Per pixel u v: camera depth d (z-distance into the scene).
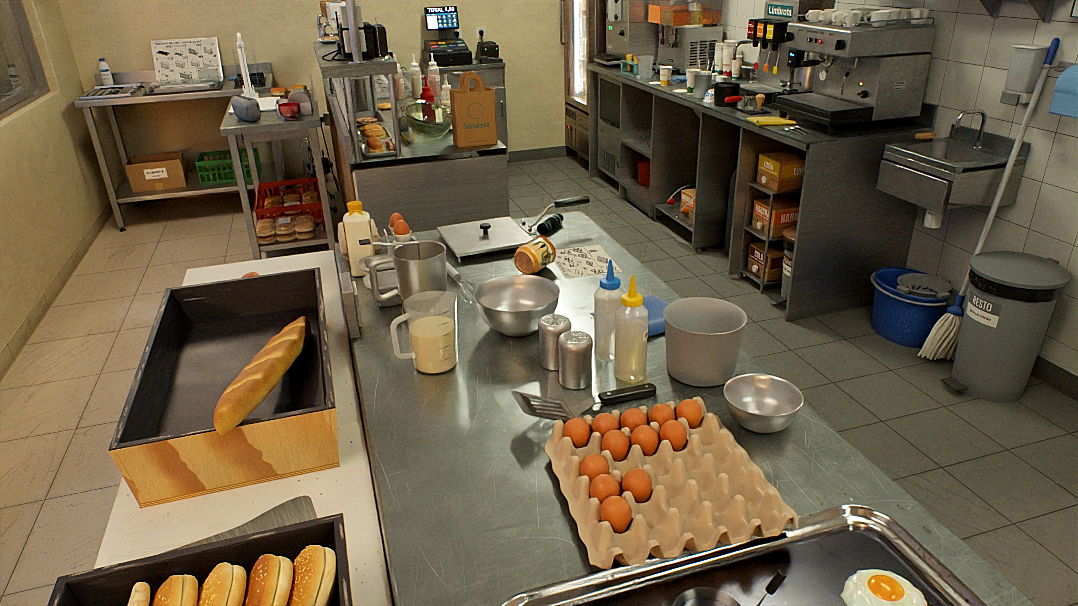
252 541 0.967
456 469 1.261
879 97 3.304
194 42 5.308
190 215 5.385
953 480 2.543
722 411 1.396
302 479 1.279
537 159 6.539
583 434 1.264
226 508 1.217
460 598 1.010
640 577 1.053
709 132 4.163
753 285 4.027
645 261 4.373
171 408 1.417
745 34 4.746
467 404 1.441
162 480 1.209
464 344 1.660
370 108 4.013
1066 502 2.429
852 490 1.186
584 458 1.188
